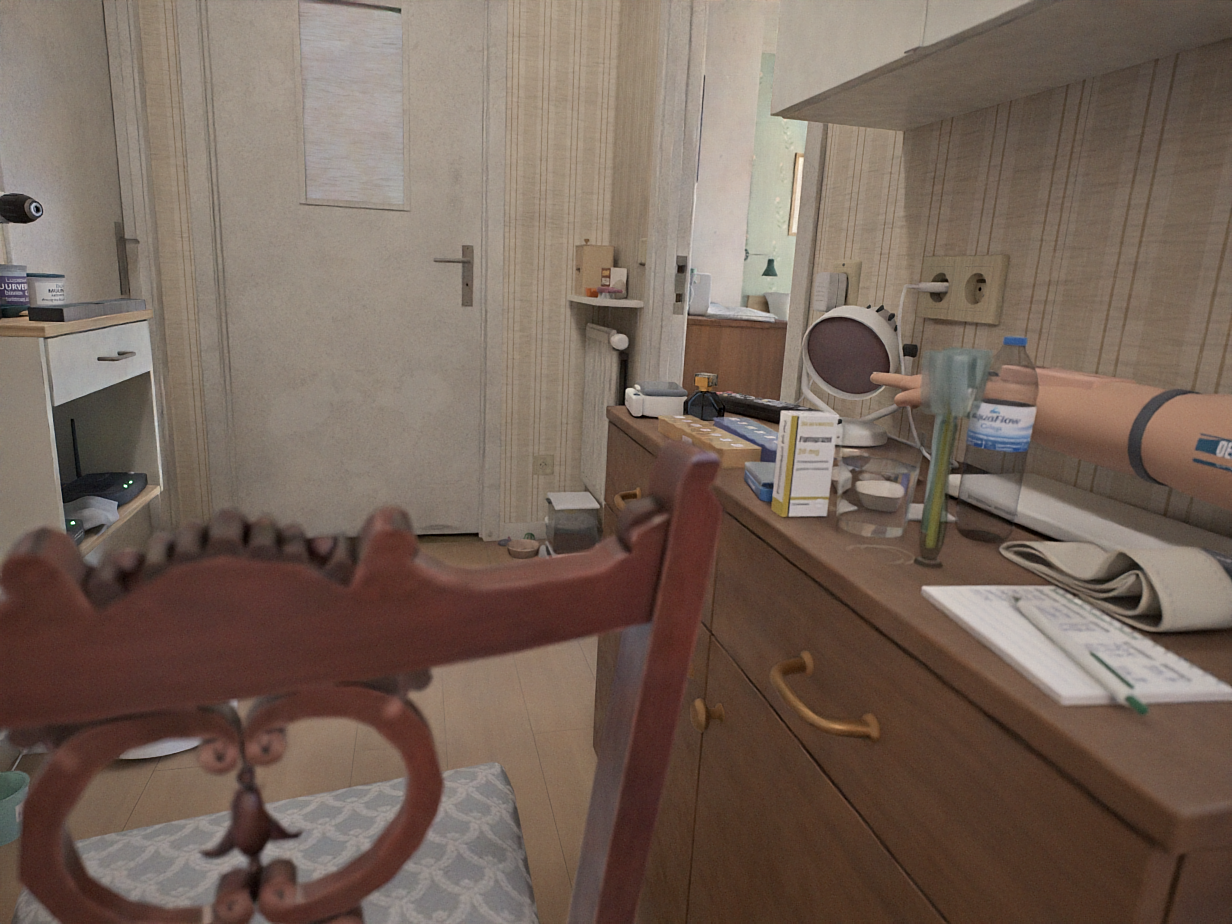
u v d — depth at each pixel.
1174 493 0.721
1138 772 0.351
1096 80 0.799
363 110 2.595
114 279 2.274
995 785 0.431
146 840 0.738
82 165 2.062
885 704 0.533
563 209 2.755
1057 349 0.851
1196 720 0.398
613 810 0.413
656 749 0.404
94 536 1.357
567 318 2.849
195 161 2.433
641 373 2.386
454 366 2.848
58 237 1.920
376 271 2.706
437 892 0.667
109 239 2.239
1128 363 0.766
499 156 2.650
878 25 0.814
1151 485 0.743
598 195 2.774
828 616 0.606
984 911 0.441
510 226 2.724
